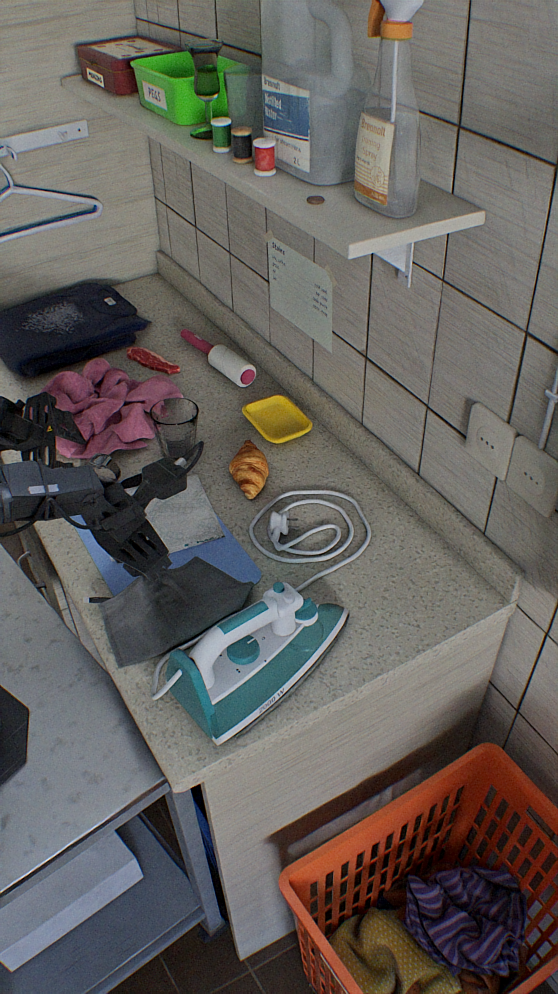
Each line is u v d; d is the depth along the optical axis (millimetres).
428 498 1206
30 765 1044
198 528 1234
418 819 1527
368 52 954
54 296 1741
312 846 1306
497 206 871
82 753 1059
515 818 1354
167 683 923
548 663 1108
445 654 1105
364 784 1249
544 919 1384
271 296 1460
